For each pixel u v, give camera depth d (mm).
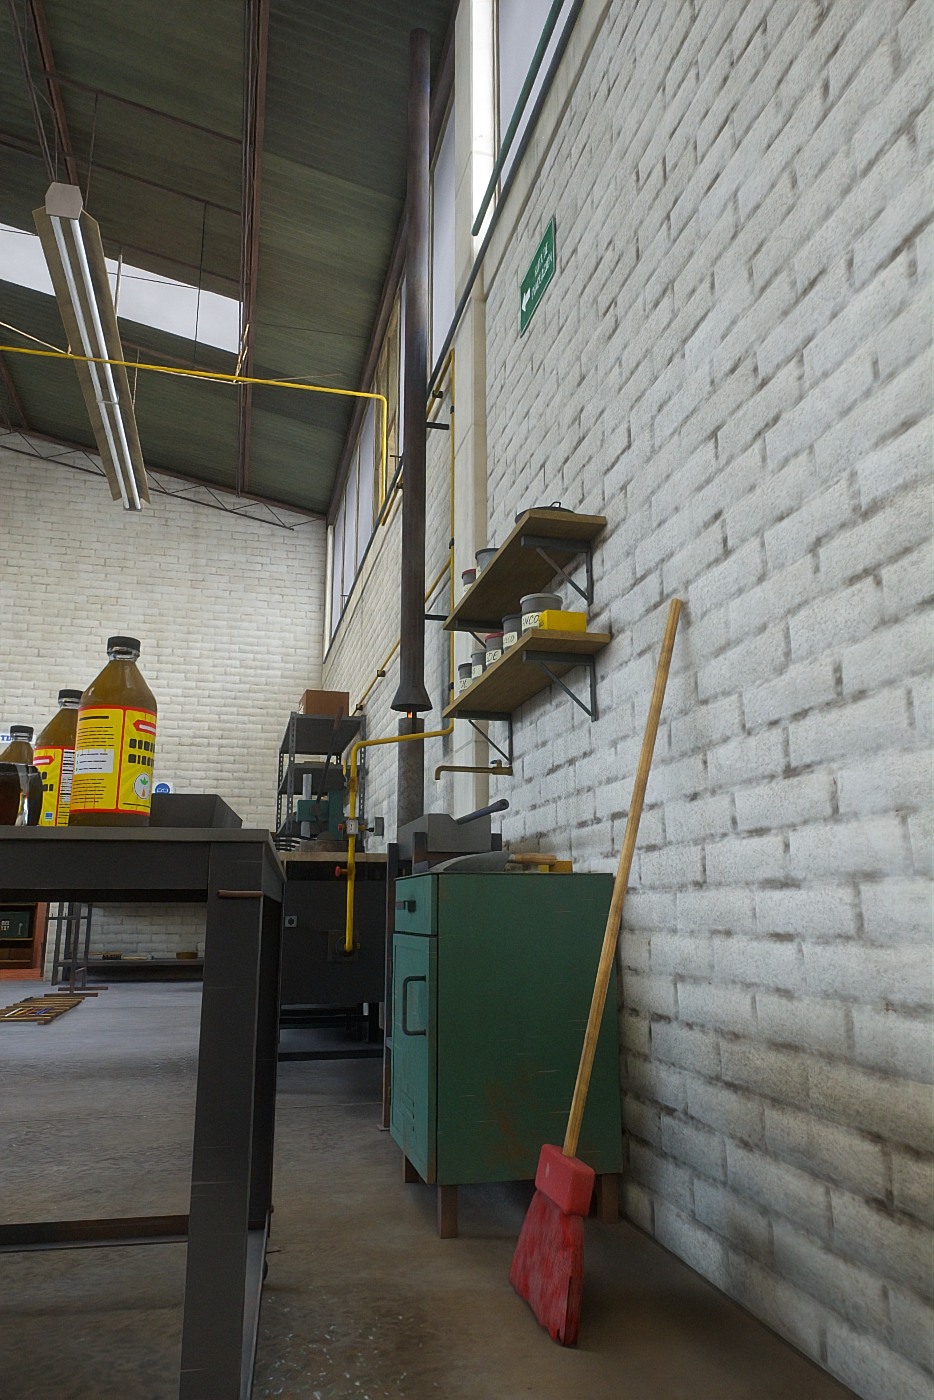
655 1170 1865
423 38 4588
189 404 8751
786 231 1575
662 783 1922
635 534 2124
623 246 2294
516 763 2937
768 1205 1486
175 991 7664
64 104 5657
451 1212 1881
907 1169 1185
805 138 1542
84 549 9782
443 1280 1657
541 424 2866
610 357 2333
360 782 6176
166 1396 1263
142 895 1772
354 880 3622
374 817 5484
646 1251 1797
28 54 5362
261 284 6901
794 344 1537
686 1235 1727
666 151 2068
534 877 2061
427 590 4522
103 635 9641
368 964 3567
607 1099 1995
